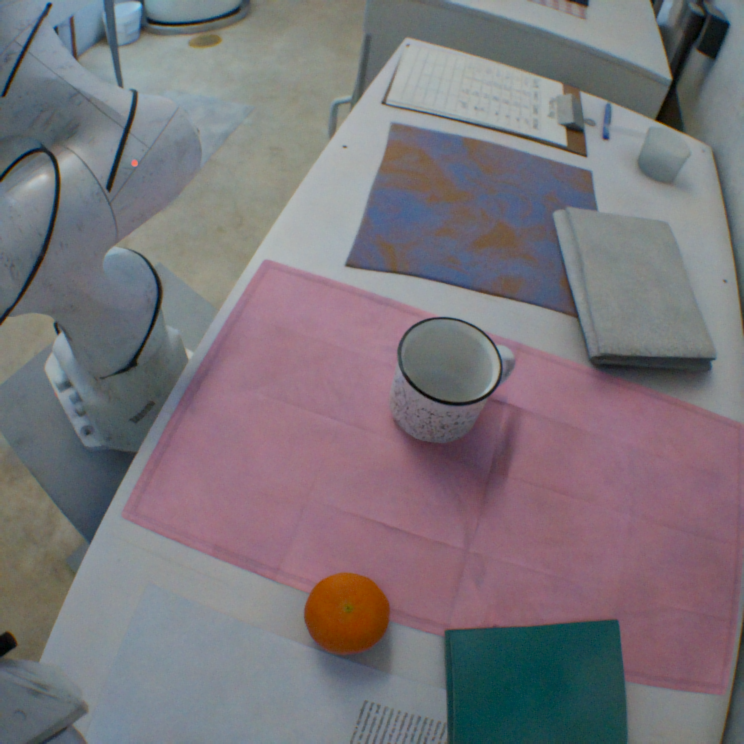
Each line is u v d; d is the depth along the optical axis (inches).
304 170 84.46
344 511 20.71
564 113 36.37
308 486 21.01
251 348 23.85
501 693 17.13
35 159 16.79
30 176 16.14
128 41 102.96
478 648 17.93
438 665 18.18
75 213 16.83
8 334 63.30
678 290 27.09
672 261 28.21
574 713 16.88
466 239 28.83
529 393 24.40
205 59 100.44
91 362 23.10
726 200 35.41
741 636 19.88
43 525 52.24
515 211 30.54
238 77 97.40
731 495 22.90
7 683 8.46
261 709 16.67
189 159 20.01
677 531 21.72
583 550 20.93
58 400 28.84
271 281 25.85
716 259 31.33
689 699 17.93
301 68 101.03
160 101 19.12
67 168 16.66
